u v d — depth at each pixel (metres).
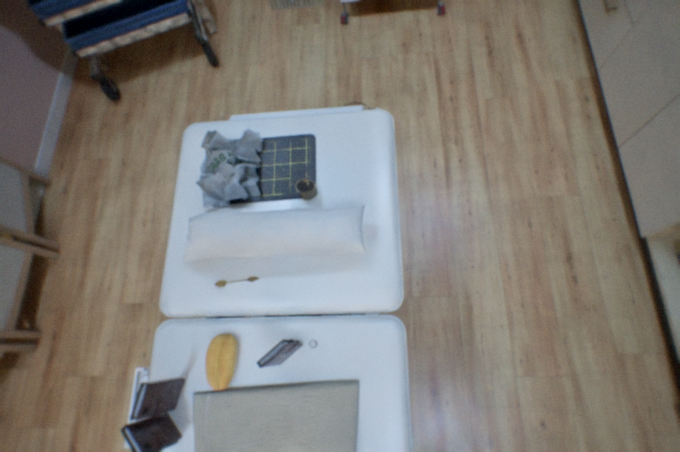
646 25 1.390
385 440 0.888
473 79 1.887
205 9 2.012
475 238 1.639
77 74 2.176
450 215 1.683
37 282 1.795
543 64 1.871
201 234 0.964
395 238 1.045
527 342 1.490
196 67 2.099
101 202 1.894
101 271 1.778
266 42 2.101
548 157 1.718
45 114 1.992
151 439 0.838
